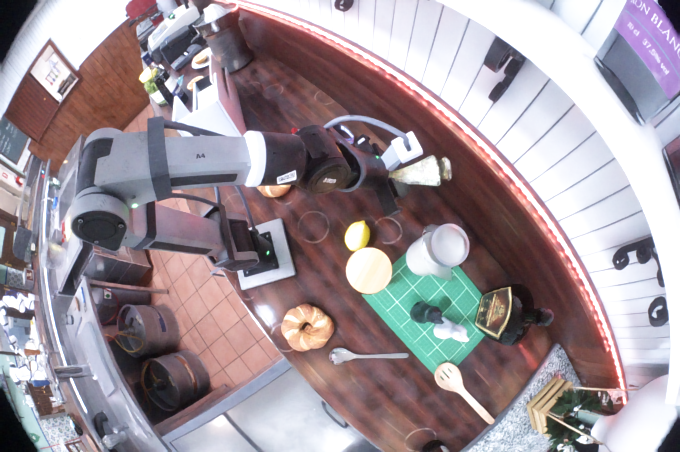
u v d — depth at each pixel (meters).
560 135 0.216
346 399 0.442
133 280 1.385
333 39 0.445
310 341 0.450
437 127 0.412
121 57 1.323
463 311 0.490
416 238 0.543
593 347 0.288
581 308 0.303
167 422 0.632
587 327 0.297
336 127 0.616
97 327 0.620
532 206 0.329
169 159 0.151
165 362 1.039
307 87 0.685
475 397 0.427
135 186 0.132
